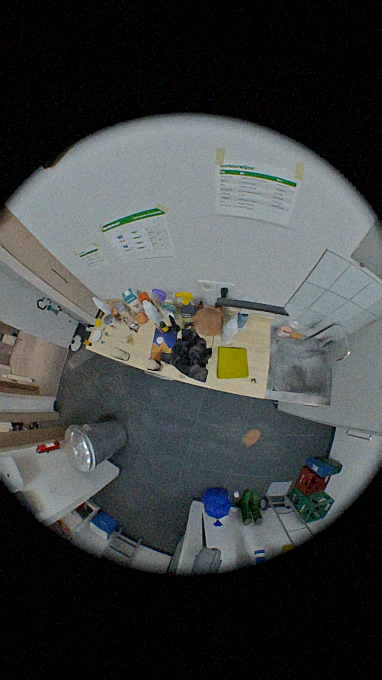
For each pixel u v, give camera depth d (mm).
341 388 410
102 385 1662
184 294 510
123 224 304
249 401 1291
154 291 550
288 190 110
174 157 106
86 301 1758
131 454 1263
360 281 169
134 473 1155
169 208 247
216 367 625
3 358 2822
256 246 297
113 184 162
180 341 643
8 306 728
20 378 1638
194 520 584
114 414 1487
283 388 745
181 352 642
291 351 731
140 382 1585
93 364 1814
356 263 142
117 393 1583
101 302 751
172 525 752
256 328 654
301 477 716
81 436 775
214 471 1063
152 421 1392
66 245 374
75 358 1943
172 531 692
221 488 926
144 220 291
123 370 1683
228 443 1167
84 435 809
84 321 1957
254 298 436
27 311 1060
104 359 1803
